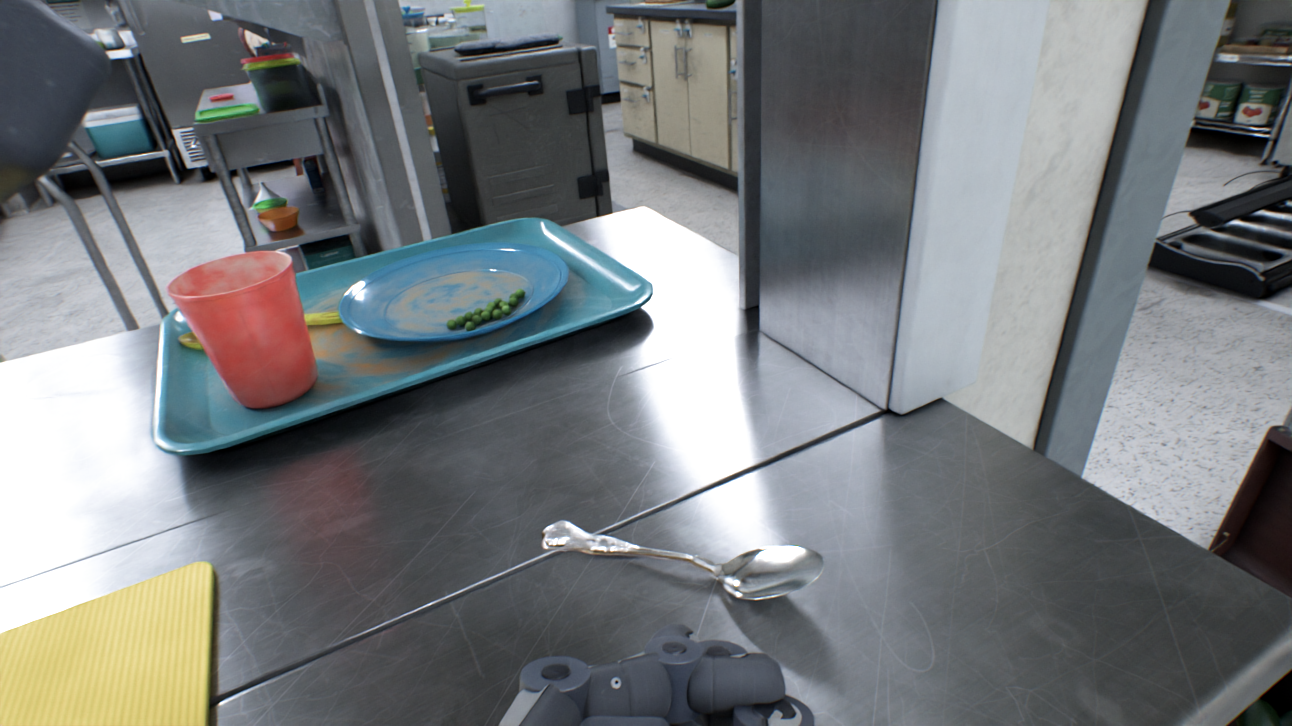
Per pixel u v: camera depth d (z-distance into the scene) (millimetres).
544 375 480
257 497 389
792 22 384
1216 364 1990
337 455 418
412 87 1565
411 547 345
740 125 473
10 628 320
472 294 593
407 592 320
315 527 363
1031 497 341
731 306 549
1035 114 370
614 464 389
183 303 413
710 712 180
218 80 4641
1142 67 386
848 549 321
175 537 365
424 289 611
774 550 311
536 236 703
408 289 614
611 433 415
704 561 314
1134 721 243
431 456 409
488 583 324
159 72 4479
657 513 353
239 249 3582
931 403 415
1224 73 3849
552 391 461
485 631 298
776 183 440
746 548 327
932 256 357
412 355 512
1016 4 312
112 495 401
